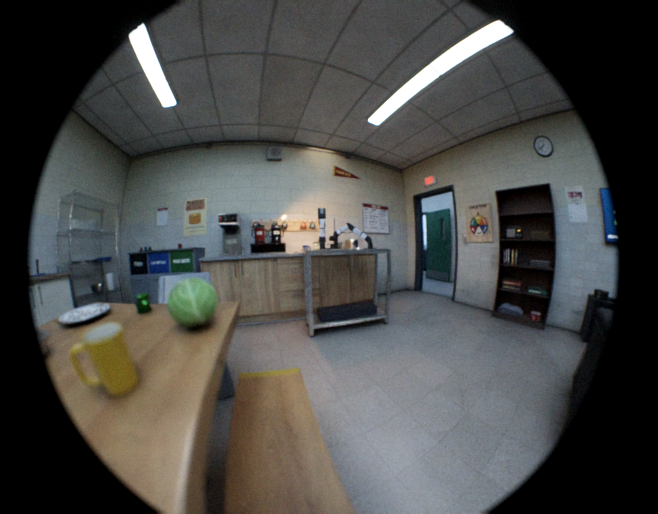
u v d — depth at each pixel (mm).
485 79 543
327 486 163
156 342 251
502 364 735
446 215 3855
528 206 1090
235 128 1849
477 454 235
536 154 739
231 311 519
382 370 1128
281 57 826
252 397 453
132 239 1644
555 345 479
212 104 1238
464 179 2051
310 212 2751
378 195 3223
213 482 218
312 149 2640
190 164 1941
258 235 2238
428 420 577
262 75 1019
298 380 570
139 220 1677
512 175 1223
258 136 2174
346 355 1389
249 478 160
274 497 123
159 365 186
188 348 268
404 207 3512
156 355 209
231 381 826
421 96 1213
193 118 1344
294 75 1091
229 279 1854
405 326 1843
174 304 310
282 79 1129
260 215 2467
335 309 1936
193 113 1256
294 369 639
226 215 1892
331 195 2860
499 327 1260
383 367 1164
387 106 1484
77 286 579
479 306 1975
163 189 1808
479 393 604
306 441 299
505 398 444
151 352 211
